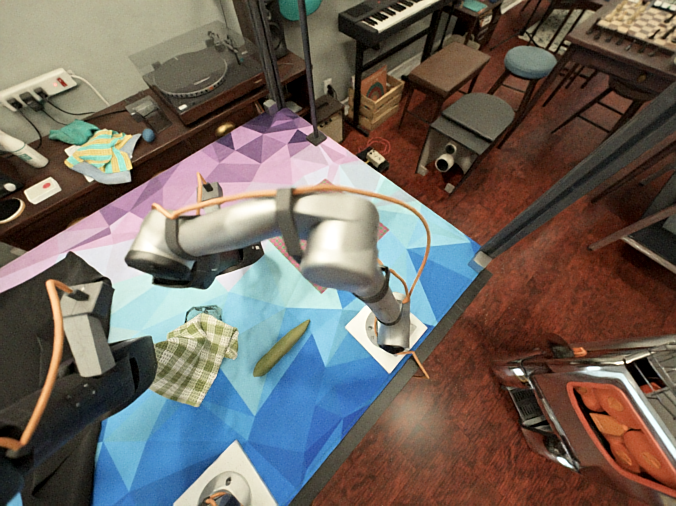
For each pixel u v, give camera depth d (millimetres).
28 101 890
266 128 946
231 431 534
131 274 696
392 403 1244
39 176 906
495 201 1763
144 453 520
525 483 1103
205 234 223
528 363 1030
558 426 949
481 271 684
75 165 895
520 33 2521
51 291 251
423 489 1100
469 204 1756
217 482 478
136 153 948
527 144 1998
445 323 626
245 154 889
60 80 932
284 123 957
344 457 514
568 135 2034
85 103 1048
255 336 618
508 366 1154
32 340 622
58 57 919
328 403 553
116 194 971
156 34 1057
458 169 1898
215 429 536
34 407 240
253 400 558
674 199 1470
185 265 288
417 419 1213
